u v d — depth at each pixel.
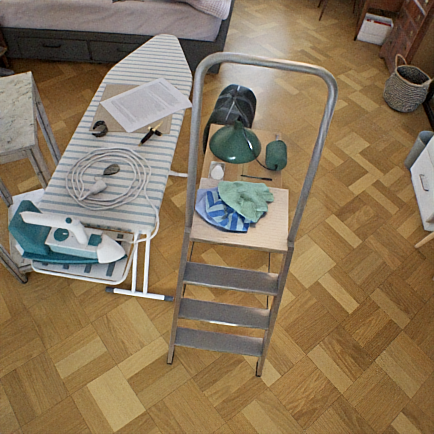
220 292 1.829
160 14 2.542
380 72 3.216
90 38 2.709
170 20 2.572
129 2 2.502
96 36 2.690
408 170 2.444
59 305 1.723
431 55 2.744
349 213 2.181
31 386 1.483
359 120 2.738
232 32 3.444
